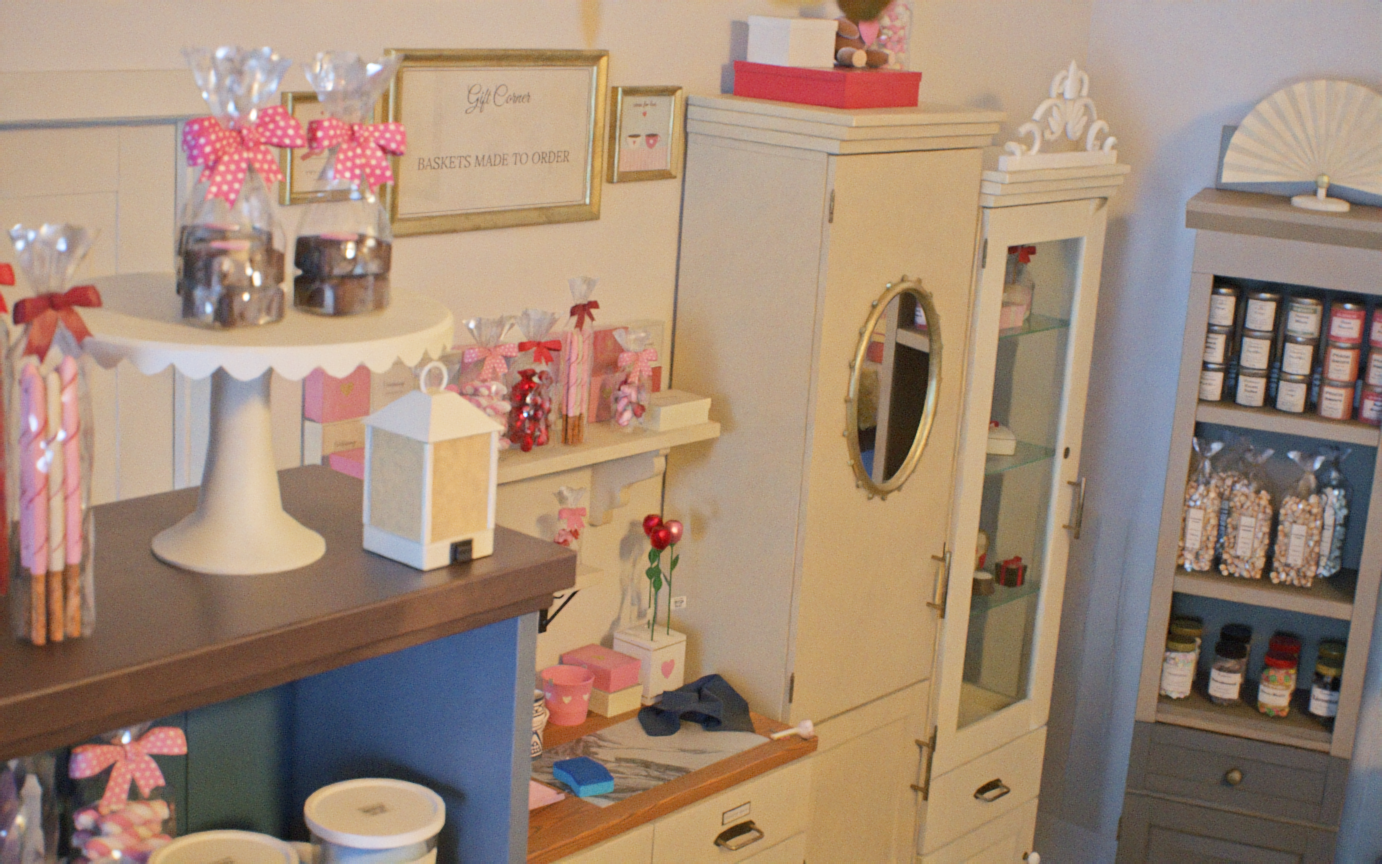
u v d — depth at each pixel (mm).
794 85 3626
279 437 3133
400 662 1781
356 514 1731
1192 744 4348
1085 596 4988
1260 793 4321
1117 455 4872
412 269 3272
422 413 1585
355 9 3068
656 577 3715
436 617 1563
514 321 3477
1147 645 4347
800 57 3639
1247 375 4203
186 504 1726
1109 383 4858
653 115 3627
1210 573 4335
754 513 3725
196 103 2866
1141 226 4740
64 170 2832
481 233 3373
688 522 3836
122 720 1368
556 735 3581
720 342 3720
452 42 3233
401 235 3208
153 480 3065
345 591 1531
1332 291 4337
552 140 3444
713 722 3639
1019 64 4545
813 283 3559
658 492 3876
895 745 4064
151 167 2944
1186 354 4188
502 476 3260
